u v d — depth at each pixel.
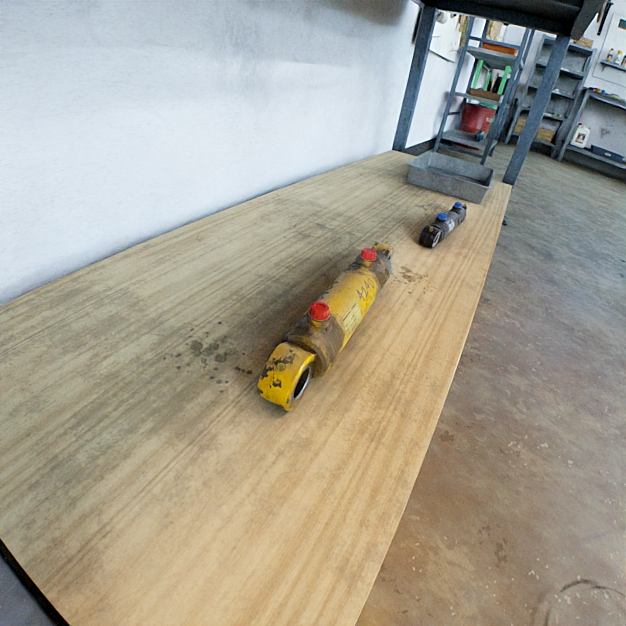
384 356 0.503
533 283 1.157
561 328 0.956
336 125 1.347
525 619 0.394
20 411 0.355
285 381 0.366
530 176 2.747
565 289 1.160
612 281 1.290
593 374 0.810
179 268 0.617
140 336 0.472
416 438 0.399
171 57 0.645
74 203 0.615
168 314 0.516
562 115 4.133
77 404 0.374
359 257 0.554
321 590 0.268
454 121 3.362
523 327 0.933
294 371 0.367
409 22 1.501
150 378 0.418
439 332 0.565
